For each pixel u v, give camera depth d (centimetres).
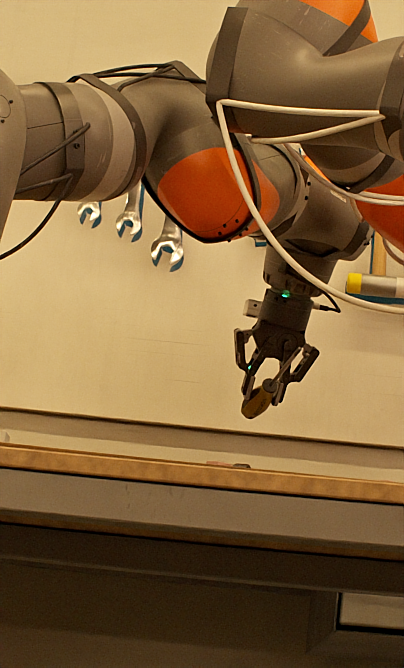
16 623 228.4
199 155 168.3
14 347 239.6
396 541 110.7
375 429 235.1
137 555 145.5
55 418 238.1
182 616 228.6
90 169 154.3
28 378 238.0
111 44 257.9
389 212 185.5
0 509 113.5
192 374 238.0
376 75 145.6
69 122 151.9
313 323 240.4
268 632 227.7
